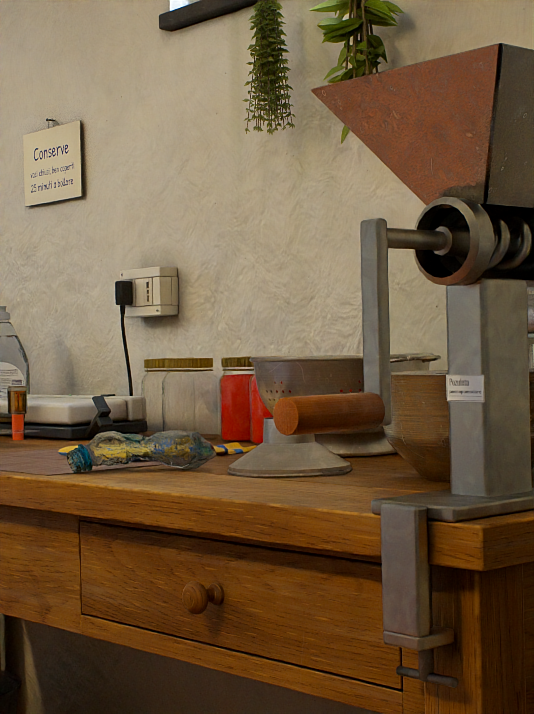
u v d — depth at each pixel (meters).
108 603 1.422
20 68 2.615
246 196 2.103
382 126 1.082
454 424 1.094
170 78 2.246
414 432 1.283
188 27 2.216
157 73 2.273
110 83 2.381
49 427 2.129
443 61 1.002
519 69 0.987
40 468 1.571
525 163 1.058
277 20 1.936
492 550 0.995
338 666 1.157
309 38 1.986
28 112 2.596
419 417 1.274
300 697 2.033
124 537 1.397
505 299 1.085
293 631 1.200
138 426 2.165
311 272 1.994
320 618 1.173
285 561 1.206
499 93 0.989
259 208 2.080
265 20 1.943
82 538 1.458
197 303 2.203
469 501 1.040
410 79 1.033
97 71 2.411
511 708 1.055
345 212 1.937
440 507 1.016
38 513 1.526
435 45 1.798
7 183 2.662
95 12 2.411
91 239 2.440
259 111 2.075
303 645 1.190
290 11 2.017
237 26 2.112
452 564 1.009
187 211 2.219
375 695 1.124
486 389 1.070
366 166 1.903
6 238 2.669
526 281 1.114
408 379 1.274
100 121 2.408
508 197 1.071
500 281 1.083
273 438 1.441
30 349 2.607
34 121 2.580
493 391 1.074
